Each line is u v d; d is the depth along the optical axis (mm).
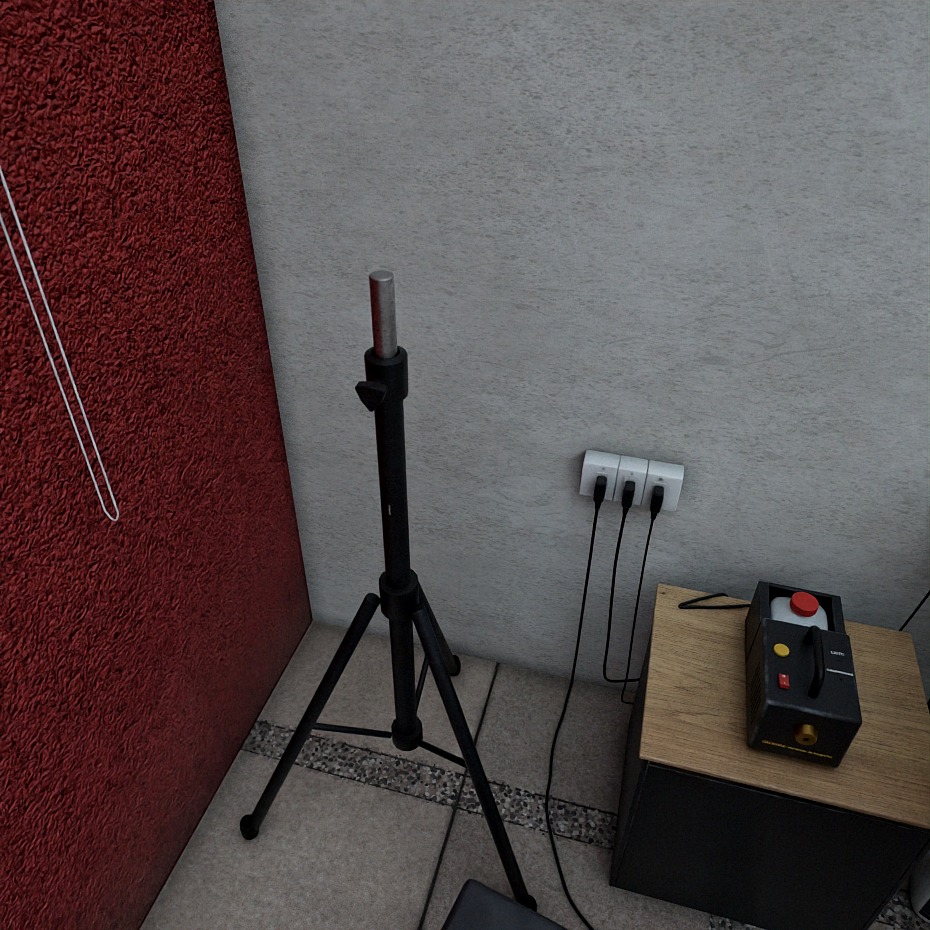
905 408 1208
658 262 1175
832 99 992
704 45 994
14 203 844
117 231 1009
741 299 1175
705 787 1186
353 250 1300
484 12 1039
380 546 1712
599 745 1671
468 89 1102
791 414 1265
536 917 958
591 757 1649
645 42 1010
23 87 829
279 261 1351
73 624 1059
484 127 1126
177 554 1282
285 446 1609
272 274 1370
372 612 1210
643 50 1016
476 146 1145
